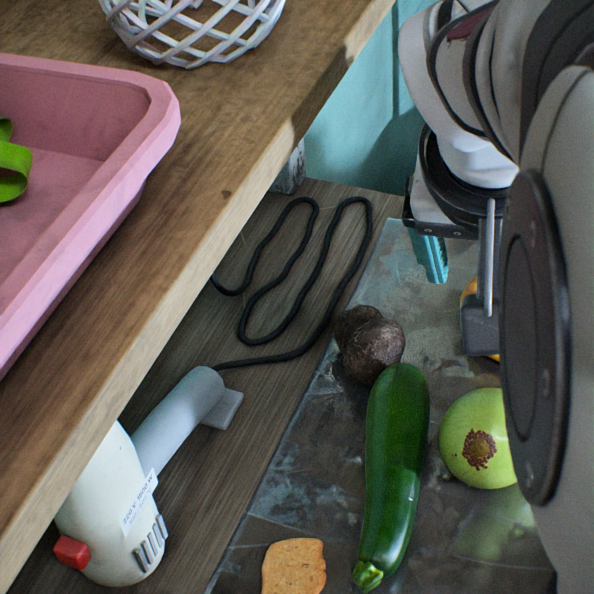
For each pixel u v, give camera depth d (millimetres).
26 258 307
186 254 363
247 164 399
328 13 484
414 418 768
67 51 477
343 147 1304
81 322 341
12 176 389
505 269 126
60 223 318
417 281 940
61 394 318
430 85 362
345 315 857
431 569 721
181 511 774
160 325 349
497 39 186
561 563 109
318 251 979
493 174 423
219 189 388
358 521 757
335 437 816
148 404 855
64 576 736
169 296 350
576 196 96
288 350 889
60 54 475
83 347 333
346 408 837
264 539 751
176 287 354
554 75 151
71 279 347
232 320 920
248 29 478
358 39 482
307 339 897
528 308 109
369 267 958
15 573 290
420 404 777
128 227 376
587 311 92
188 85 445
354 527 753
